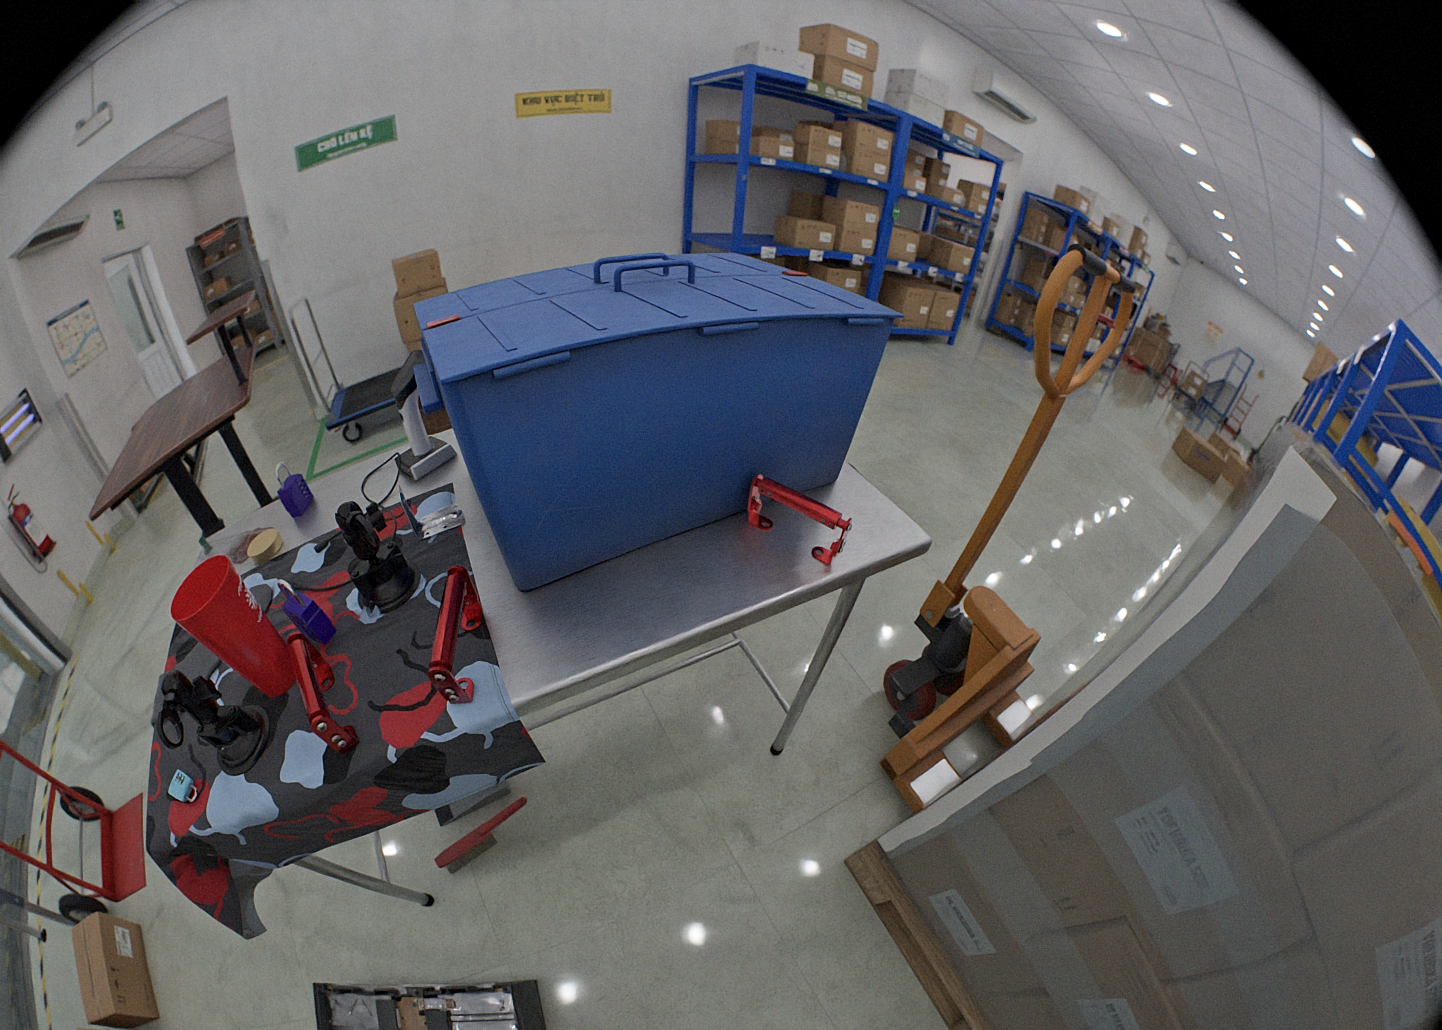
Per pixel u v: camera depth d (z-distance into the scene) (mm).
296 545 562
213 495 1989
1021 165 2612
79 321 969
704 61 1545
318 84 789
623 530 517
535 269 2444
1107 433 2934
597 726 1268
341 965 823
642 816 1129
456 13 793
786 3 1173
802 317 390
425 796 462
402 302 1779
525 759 506
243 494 1960
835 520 506
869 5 1158
